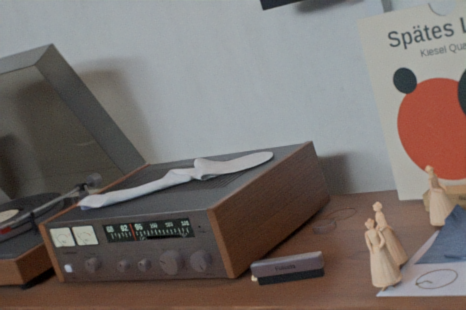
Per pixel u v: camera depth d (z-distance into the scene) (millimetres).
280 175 1495
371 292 1193
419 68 1402
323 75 1668
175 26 1829
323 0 1611
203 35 1796
